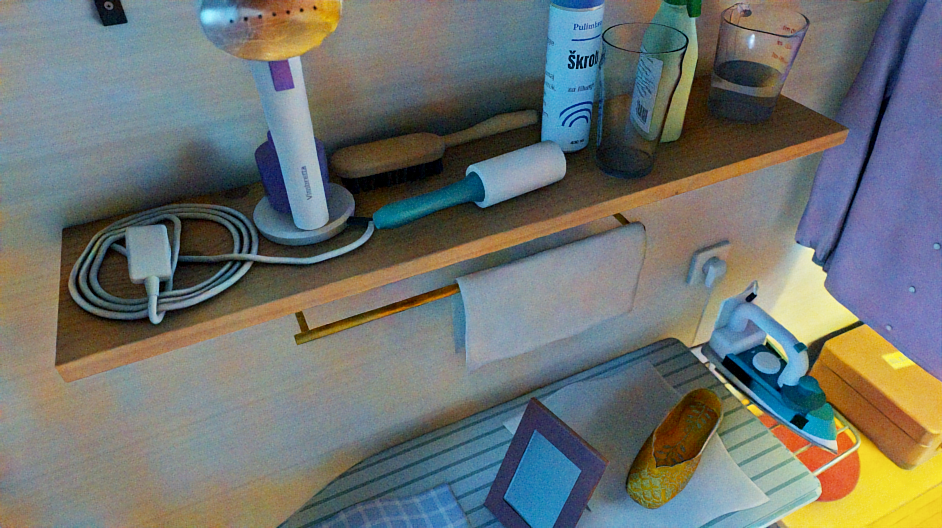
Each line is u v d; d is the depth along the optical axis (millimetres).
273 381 908
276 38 460
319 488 1110
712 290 1223
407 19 676
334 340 912
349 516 993
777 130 784
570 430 881
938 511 1816
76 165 620
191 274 589
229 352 842
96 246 609
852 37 1006
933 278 989
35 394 753
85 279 579
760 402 1156
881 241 1066
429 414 1120
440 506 1005
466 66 740
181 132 644
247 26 447
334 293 584
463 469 1056
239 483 1010
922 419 1404
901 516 1618
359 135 733
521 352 937
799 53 975
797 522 1382
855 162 1058
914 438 1421
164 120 630
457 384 1103
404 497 1018
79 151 613
